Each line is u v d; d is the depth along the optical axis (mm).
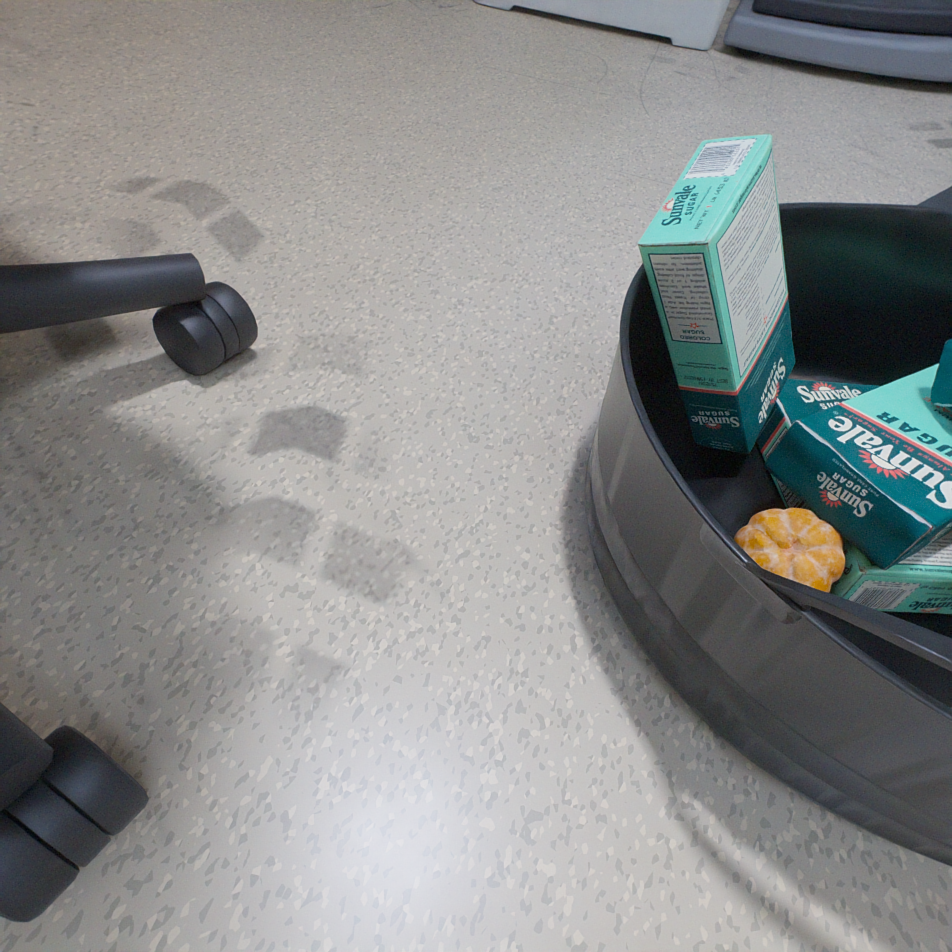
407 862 302
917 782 268
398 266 590
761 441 492
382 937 284
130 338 487
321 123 737
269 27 875
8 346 466
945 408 413
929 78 996
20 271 369
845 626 409
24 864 248
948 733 236
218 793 309
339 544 401
